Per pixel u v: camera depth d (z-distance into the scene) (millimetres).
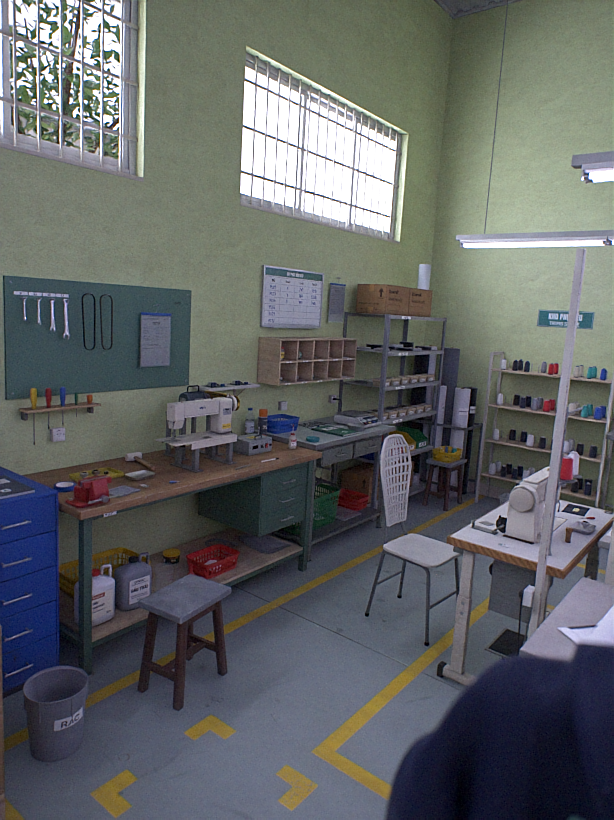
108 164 3409
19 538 2611
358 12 4843
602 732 542
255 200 4353
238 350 4317
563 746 584
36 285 3086
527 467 5947
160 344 3714
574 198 5472
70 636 2927
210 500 4011
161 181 3606
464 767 672
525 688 606
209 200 3914
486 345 6101
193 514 4198
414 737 2597
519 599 2805
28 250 3043
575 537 3008
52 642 2810
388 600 3827
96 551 3615
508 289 5914
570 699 577
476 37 5900
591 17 5262
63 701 2299
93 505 2772
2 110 2932
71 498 2784
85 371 3373
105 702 2706
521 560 2702
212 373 4151
